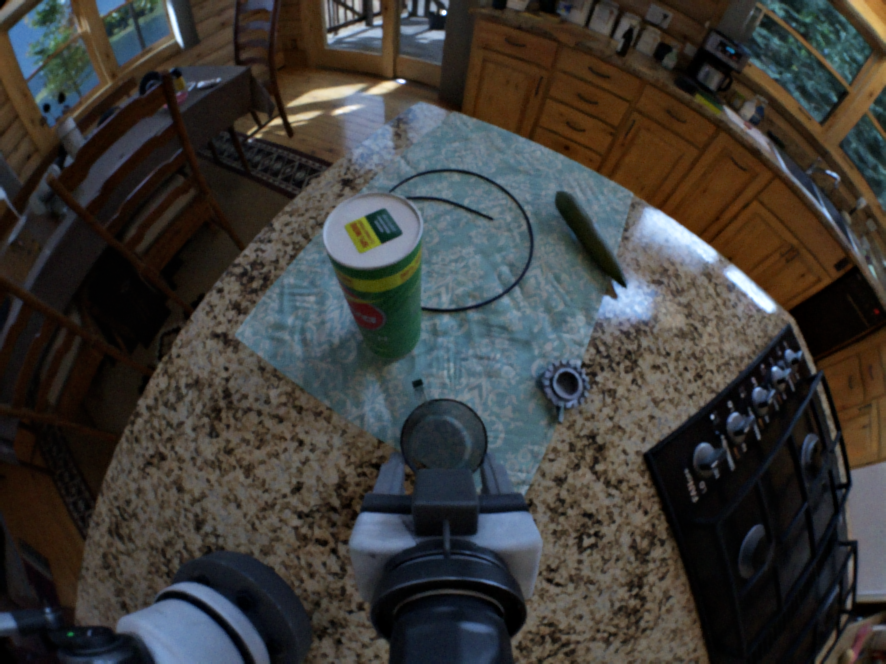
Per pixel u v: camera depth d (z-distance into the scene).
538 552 0.131
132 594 0.151
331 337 0.346
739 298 0.475
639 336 0.404
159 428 0.263
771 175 1.004
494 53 1.265
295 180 1.607
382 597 0.097
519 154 0.525
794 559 0.265
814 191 1.018
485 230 0.437
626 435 0.345
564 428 0.341
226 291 0.349
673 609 0.251
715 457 0.306
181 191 0.784
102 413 0.891
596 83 1.181
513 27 1.115
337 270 0.198
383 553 0.124
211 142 1.479
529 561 0.131
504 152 0.521
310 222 0.408
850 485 0.288
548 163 0.526
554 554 0.281
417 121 0.535
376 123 1.917
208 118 0.889
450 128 0.534
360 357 0.342
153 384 0.282
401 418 0.322
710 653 0.206
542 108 1.453
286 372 0.322
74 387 0.549
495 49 1.242
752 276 1.499
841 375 1.238
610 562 0.280
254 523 0.250
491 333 0.375
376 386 0.332
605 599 0.259
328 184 0.441
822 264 1.104
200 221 0.952
